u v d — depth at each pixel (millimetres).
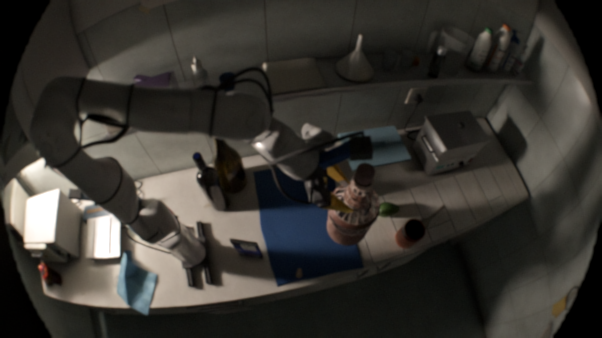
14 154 296
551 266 812
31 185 755
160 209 573
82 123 282
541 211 946
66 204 777
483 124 1259
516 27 733
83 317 1181
